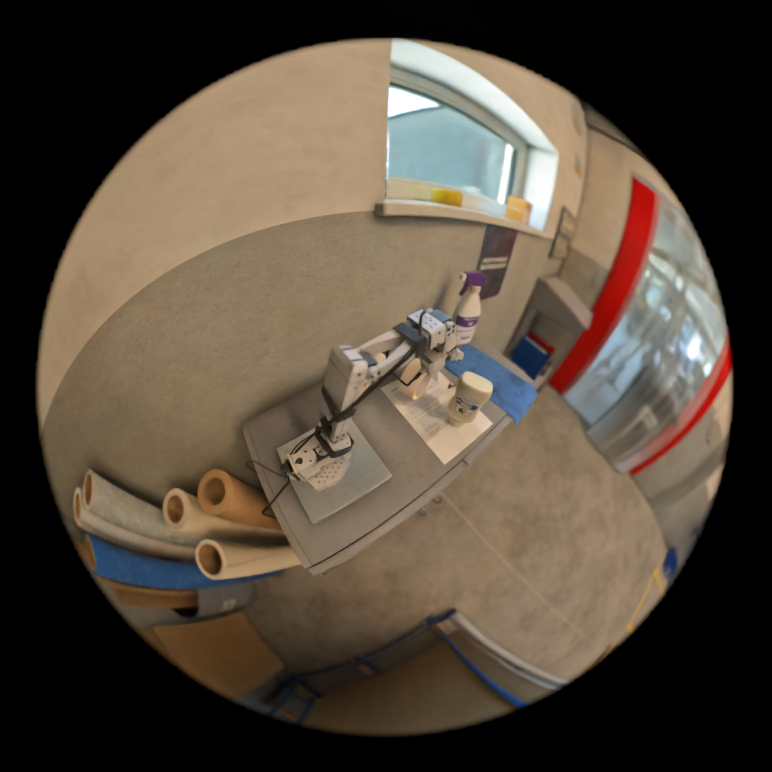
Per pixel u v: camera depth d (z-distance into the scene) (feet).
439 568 3.306
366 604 2.786
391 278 1.576
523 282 3.258
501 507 4.093
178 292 0.694
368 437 1.546
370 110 0.485
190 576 0.973
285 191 0.716
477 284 1.754
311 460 1.128
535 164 1.634
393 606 2.769
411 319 0.968
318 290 1.282
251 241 0.809
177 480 1.328
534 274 3.376
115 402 0.610
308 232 0.969
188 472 1.392
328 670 1.433
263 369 1.399
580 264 3.780
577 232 3.286
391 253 1.405
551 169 1.481
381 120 0.570
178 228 0.485
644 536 2.077
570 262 4.028
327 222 0.987
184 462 1.307
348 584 3.063
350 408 0.876
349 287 1.412
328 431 1.009
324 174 0.749
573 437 5.195
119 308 0.438
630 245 1.983
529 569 2.988
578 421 5.581
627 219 1.577
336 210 0.958
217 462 1.601
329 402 0.909
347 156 0.715
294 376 1.636
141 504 0.845
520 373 2.034
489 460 4.883
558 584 2.485
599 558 2.514
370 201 1.018
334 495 1.215
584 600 1.781
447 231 1.525
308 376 1.736
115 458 0.685
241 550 1.243
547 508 3.915
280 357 1.435
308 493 1.209
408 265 1.577
